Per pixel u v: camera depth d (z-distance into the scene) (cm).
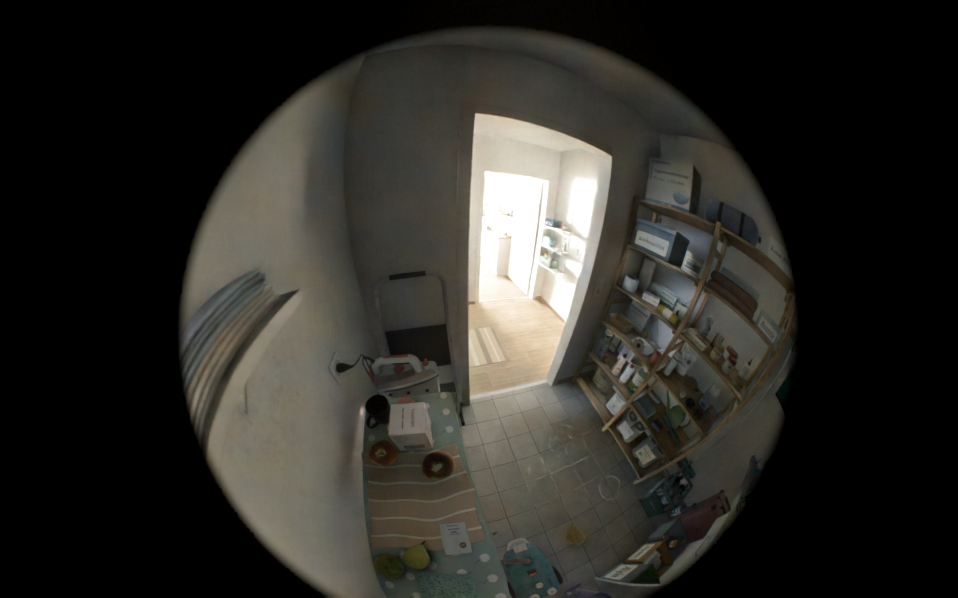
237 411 11.3
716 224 39.7
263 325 10.9
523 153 187.4
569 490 106.4
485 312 294.6
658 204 70.6
